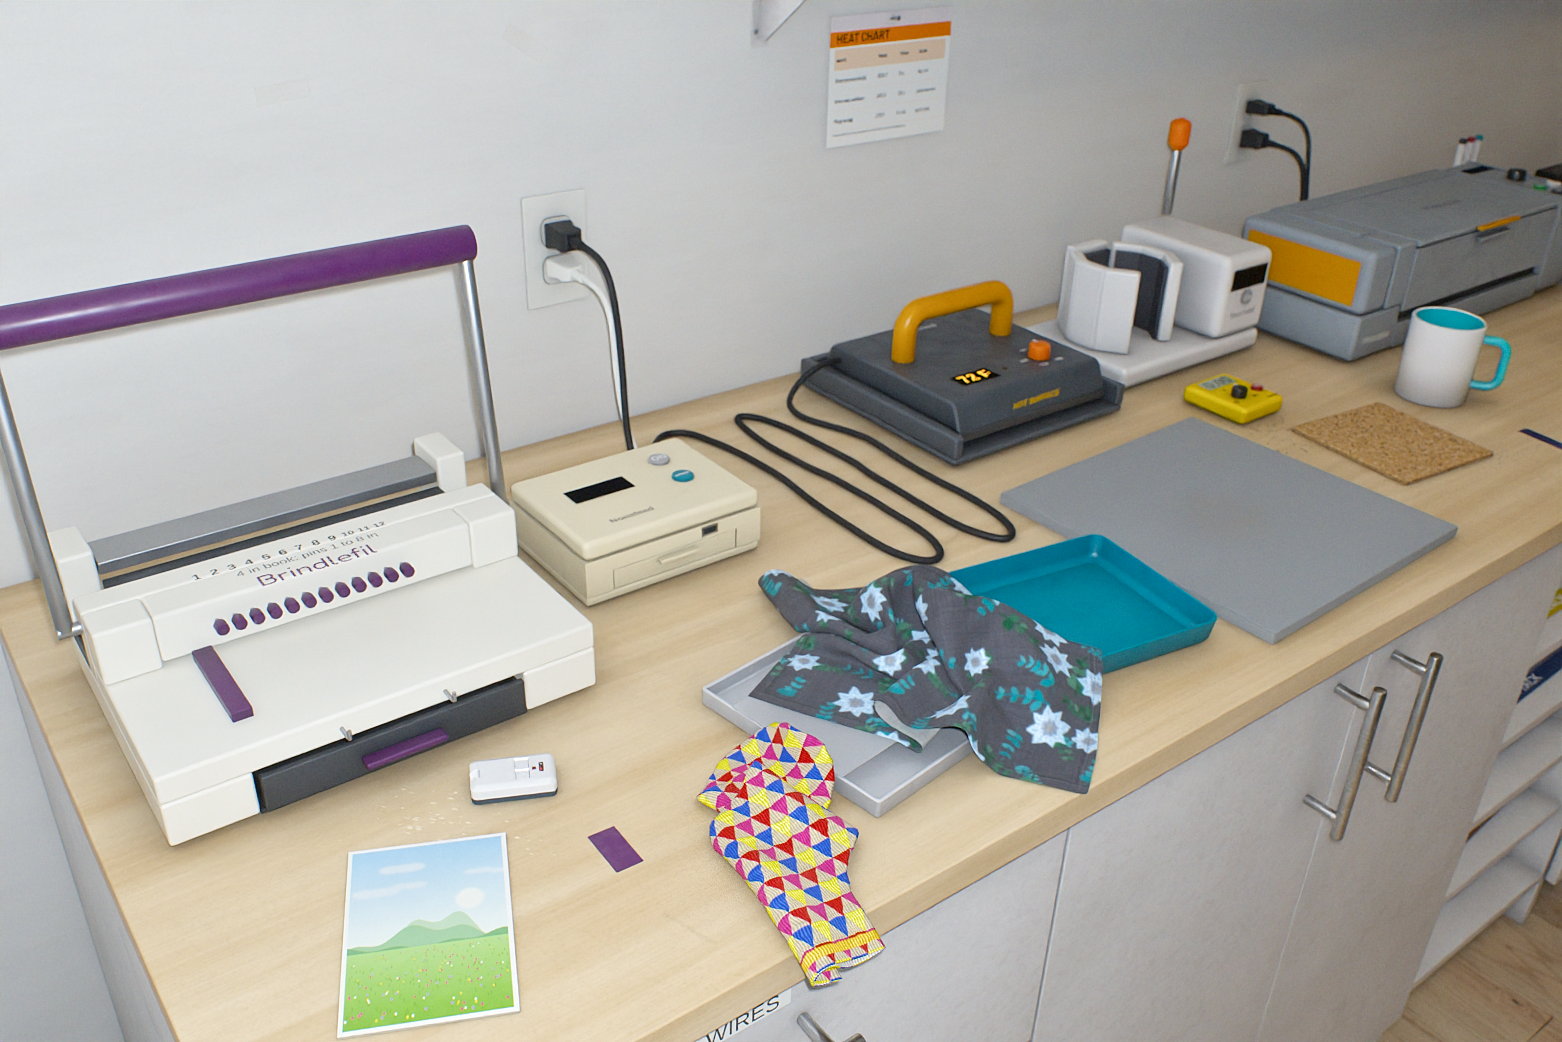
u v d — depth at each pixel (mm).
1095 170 1803
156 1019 862
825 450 1420
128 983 1019
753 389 1561
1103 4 1684
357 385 1289
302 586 991
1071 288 1613
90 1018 1395
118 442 1174
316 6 1126
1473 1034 1889
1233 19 1848
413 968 797
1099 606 1166
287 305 1216
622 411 1326
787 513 1303
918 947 947
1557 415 1555
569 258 1354
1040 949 1063
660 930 831
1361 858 1435
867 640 1039
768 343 1580
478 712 976
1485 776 1584
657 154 1385
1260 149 2007
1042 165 1737
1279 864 1297
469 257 1040
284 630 997
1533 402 1587
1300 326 1706
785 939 819
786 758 962
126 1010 1180
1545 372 1671
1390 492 1373
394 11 1166
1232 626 1147
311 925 827
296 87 1143
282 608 988
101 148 1071
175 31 1069
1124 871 1096
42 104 1033
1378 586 1210
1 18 993
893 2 1486
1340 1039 1667
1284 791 1230
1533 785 1996
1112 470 1374
